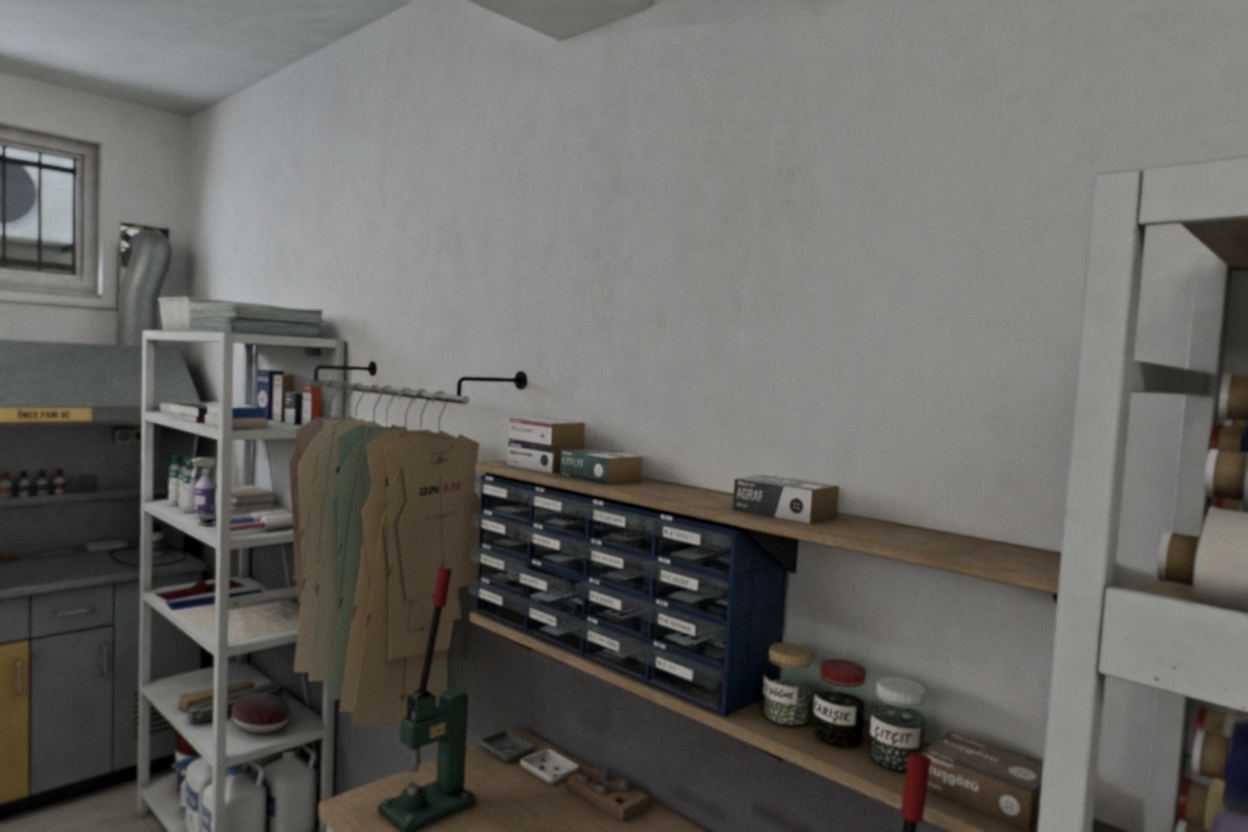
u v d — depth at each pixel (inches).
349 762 106.86
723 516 53.59
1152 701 43.41
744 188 61.60
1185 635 24.42
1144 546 43.58
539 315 78.67
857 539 47.04
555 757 74.11
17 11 102.66
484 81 84.46
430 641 63.91
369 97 101.23
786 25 58.85
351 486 82.65
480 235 85.25
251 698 107.30
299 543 91.74
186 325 109.38
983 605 49.53
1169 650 24.71
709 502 57.54
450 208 89.07
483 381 77.30
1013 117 48.01
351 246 104.91
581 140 74.22
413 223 94.40
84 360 127.43
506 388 82.43
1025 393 47.71
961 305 50.26
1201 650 24.15
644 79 68.67
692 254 65.22
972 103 49.66
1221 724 34.12
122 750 126.38
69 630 119.89
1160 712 41.60
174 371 135.50
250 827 103.55
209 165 140.11
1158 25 42.88
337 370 104.96
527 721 80.66
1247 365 40.41
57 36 110.51
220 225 136.83
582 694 74.95
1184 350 42.23
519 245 80.71
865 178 54.66
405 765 96.99
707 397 64.31
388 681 79.65
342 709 79.86
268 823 106.96
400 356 96.75
